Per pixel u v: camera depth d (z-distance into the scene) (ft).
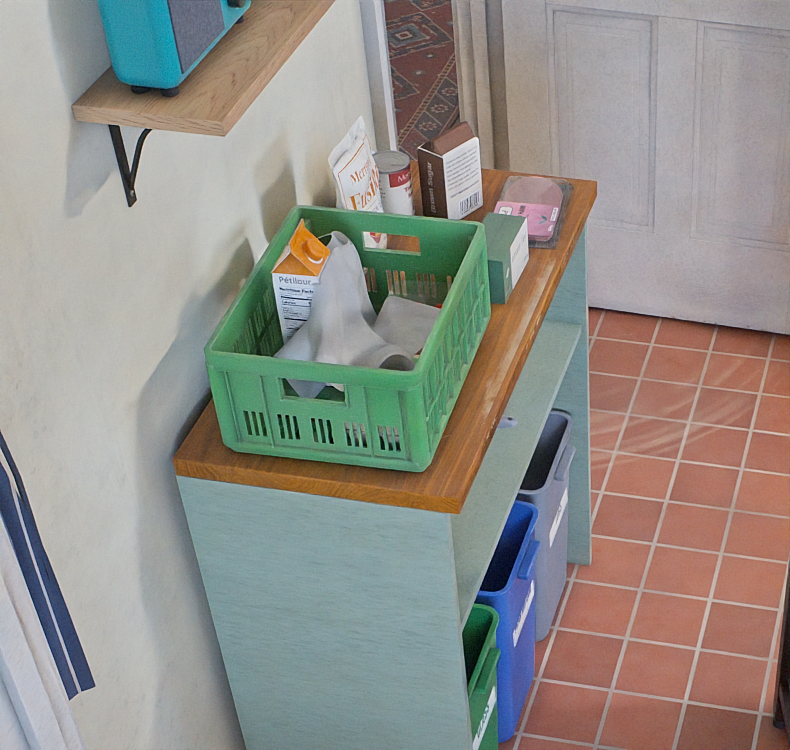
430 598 7.458
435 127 15.667
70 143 6.043
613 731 9.988
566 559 10.816
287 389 7.467
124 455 6.859
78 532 6.556
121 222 6.527
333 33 8.523
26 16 5.625
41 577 5.993
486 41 12.018
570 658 10.446
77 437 6.431
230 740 8.566
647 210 12.636
